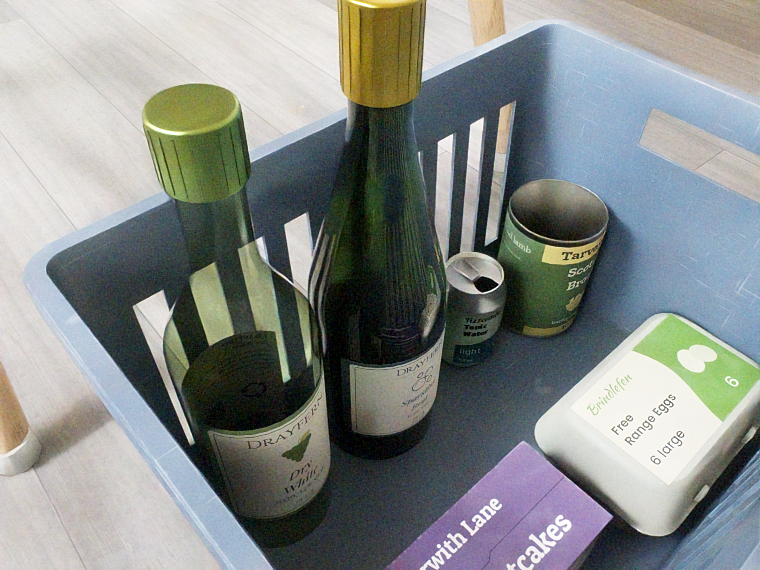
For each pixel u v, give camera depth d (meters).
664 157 0.456
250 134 0.755
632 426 0.407
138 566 0.417
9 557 0.420
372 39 0.261
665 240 0.484
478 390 0.508
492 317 0.476
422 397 0.423
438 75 0.416
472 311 0.467
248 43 0.910
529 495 0.375
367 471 0.460
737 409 0.417
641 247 0.502
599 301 0.559
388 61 0.269
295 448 0.341
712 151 0.743
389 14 0.254
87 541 0.427
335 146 0.385
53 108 0.789
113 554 0.422
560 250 0.471
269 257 0.395
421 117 0.426
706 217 0.451
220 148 0.225
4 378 0.430
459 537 0.357
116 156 0.722
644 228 0.493
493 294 0.465
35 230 0.636
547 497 0.374
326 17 0.970
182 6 0.990
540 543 0.356
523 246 0.484
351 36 0.266
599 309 0.563
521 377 0.517
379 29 0.259
